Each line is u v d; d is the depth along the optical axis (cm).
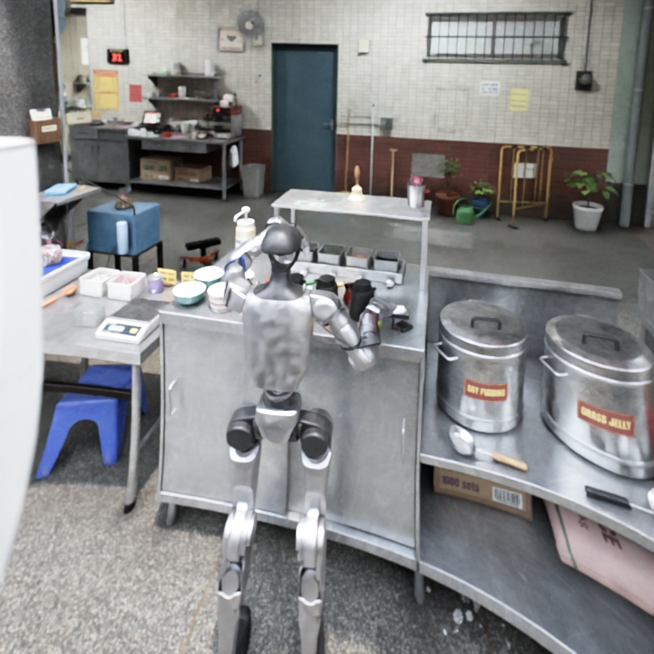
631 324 343.7
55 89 289.5
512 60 568.1
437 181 609.9
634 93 540.6
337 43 614.7
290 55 641.8
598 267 439.9
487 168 594.4
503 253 466.2
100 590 181.4
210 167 655.9
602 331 178.7
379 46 603.5
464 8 576.0
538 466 163.2
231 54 648.2
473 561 171.2
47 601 183.0
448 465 162.4
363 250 222.8
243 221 227.4
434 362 214.4
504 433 175.0
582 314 213.6
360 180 631.9
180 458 187.2
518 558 174.2
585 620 166.6
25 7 267.5
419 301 192.1
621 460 163.4
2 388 40.1
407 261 439.2
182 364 181.9
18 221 39.3
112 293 226.5
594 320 186.6
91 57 695.1
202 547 185.9
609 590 174.0
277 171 667.9
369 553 183.2
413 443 167.2
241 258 155.7
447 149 601.9
